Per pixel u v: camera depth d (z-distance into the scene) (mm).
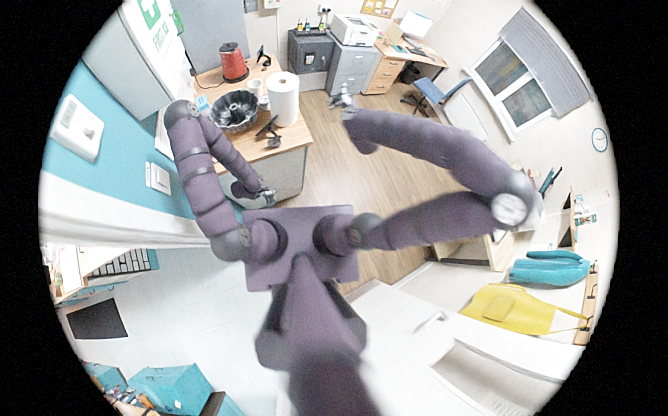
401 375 474
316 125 1844
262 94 778
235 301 1344
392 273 1681
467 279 1067
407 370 484
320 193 1697
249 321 1330
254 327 1327
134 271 872
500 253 951
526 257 769
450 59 1620
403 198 1875
